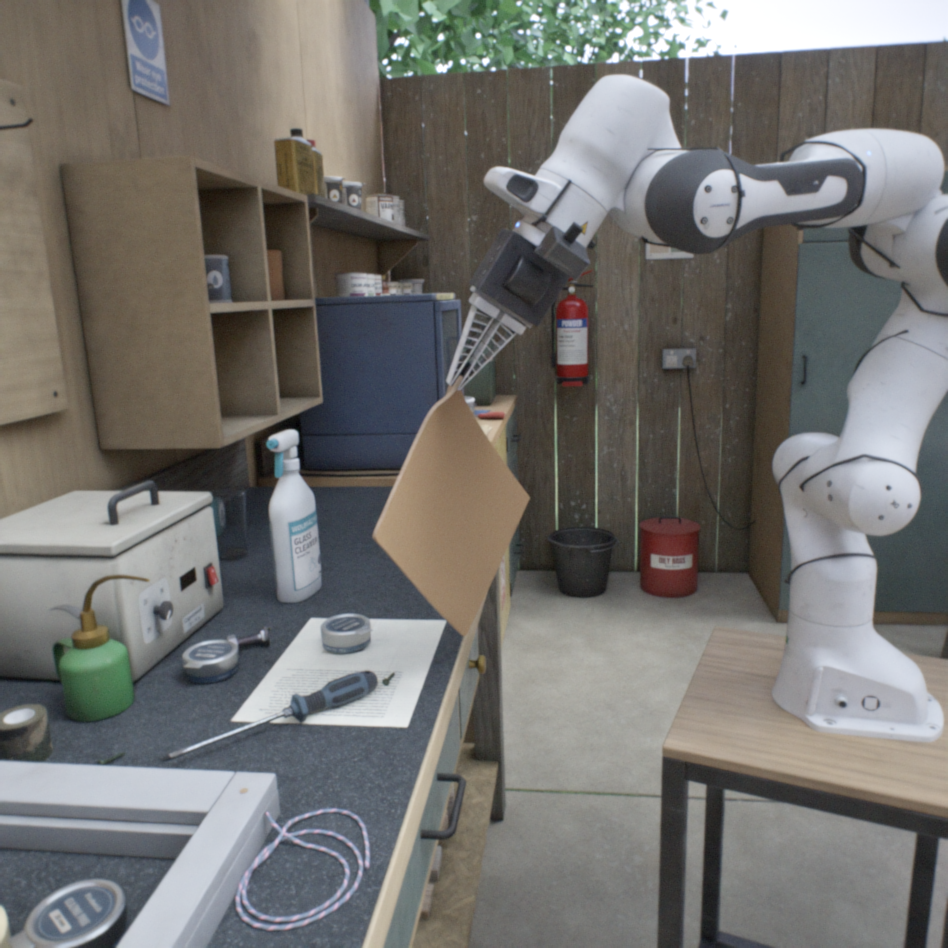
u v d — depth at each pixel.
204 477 1.824
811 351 2.985
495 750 2.052
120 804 0.700
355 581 1.357
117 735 0.896
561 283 0.863
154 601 1.050
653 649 3.062
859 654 1.071
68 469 1.368
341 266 2.973
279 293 1.841
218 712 0.939
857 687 1.070
